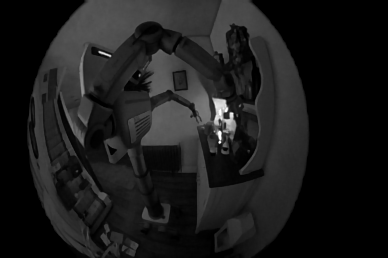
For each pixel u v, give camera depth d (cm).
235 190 40.7
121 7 25.9
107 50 36.2
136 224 91.8
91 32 35.3
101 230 64.8
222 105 107.8
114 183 168.4
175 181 169.4
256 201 30.6
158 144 182.2
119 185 164.7
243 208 44.5
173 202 127.0
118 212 106.3
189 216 99.9
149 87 149.6
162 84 143.3
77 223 39.4
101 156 289.1
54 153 66.5
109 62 18.1
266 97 22.0
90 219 63.7
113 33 61.5
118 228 79.5
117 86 22.0
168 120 161.6
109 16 30.0
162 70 135.1
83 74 23.3
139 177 56.4
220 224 58.9
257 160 32.5
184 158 178.9
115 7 21.9
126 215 103.9
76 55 49.9
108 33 56.4
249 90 32.7
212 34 80.7
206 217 54.1
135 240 67.5
